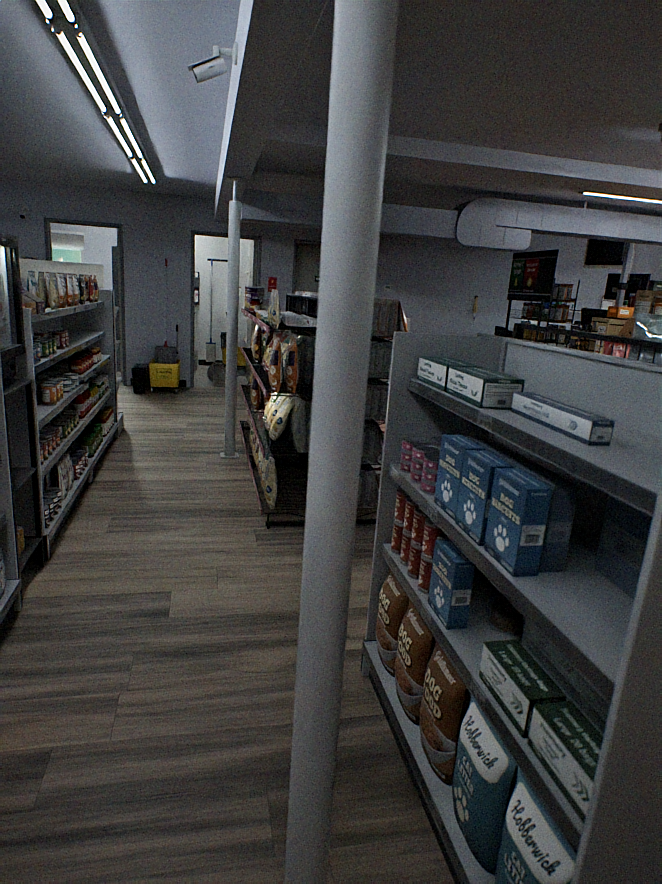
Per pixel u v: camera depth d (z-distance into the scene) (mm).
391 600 1942
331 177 860
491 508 1325
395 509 1972
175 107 3578
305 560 1028
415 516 1786
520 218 5698
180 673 2146
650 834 951
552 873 1047
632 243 6643
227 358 4651
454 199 6200
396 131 3772
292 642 2380
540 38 2315
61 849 1462
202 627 2441
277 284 7818
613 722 868
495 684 1296
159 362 7573
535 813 1130
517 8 2092
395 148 3884
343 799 1661
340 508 979
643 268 8893
